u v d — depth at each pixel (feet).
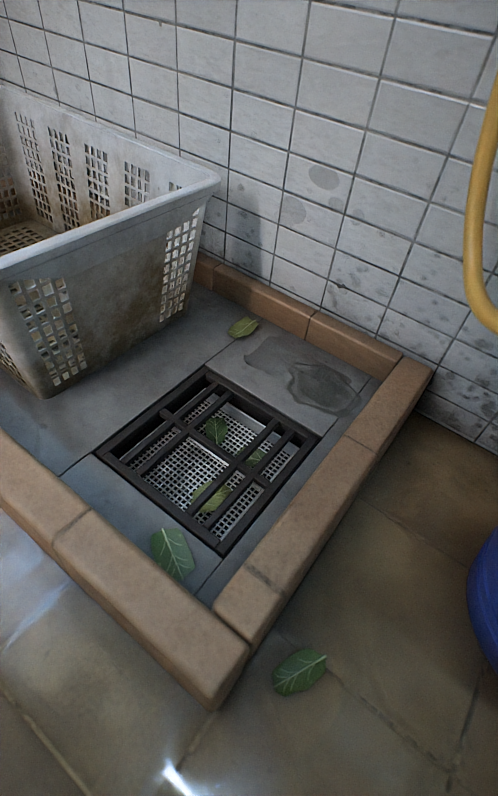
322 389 2.050
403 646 1.480
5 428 1.732
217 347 2.186
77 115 2.211
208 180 1.813
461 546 1.752
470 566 1.698
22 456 1.485
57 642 1.390
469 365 1.913
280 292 2.314
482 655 1.484
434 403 2.139
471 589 1.571
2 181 2.889
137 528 1.503
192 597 1.235
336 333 2.141
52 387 1.822
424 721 1.341
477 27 1.283
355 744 1.286
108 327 1.882
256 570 1.298
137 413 1.849
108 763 1.205
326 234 1.975
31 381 1.736
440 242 1.693
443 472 1.995
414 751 1.288
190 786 1.189
